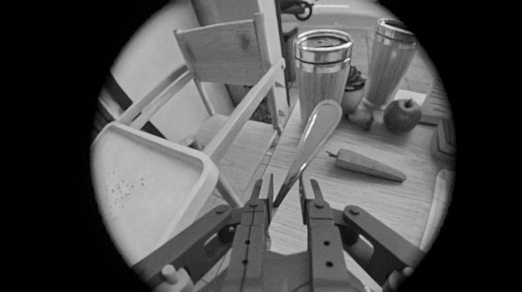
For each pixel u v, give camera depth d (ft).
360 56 6.234
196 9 2.539
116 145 1.194
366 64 5.801
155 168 0.956
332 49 0.595
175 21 2.200
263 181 0.390
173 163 0.954
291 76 5.609
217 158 0.936
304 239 0.735
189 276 0.221
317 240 0.204
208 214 0.283
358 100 1.028
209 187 0.808
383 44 0.795
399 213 0.719
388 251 0.195
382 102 1.074
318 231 0.218
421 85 4.680
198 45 1.529
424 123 0.987
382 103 1.081
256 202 0.303
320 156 0.986
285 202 0.854
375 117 1.099
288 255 0.210
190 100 2.927
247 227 0.232
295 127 1.164
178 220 0.664
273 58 3.132
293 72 5.629
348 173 0.891
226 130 0.972
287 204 0.846
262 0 2.280
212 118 2.352
